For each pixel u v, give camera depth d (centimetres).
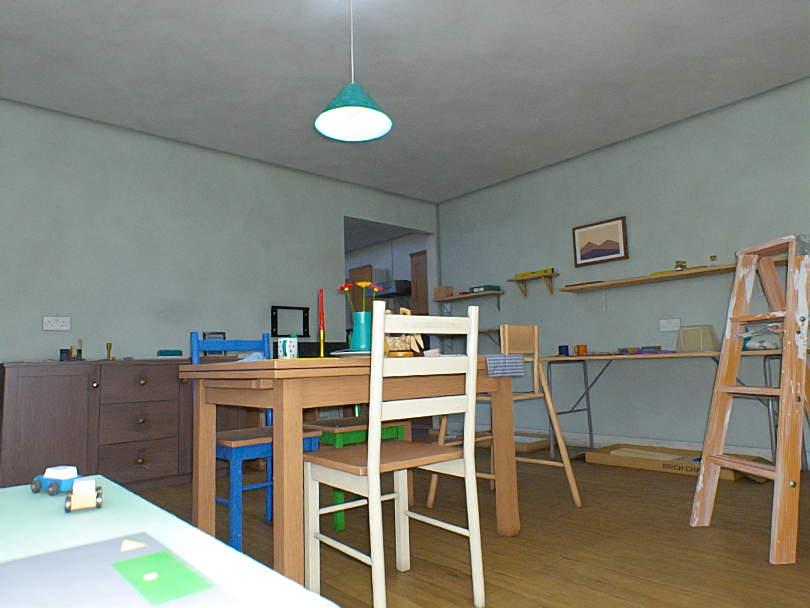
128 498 72.6
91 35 276.7
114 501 71.1
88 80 319.2
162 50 291.5
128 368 330.7
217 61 303.5
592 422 440.2
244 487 211.4
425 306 646.3
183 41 284.1
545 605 160.6
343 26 275.7
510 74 326.9
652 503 268.0
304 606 38.3
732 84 347.4
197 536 55.1
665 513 250.4
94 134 370.0
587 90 349.4
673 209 400.3
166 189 398.4
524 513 257.4
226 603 36.4
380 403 146.2
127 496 73.8
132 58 298.1
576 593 168.2
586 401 433.4
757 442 352.6
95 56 295.2
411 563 197.6
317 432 234.3
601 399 435.3
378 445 145.8
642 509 258.1
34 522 62.2
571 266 461.8
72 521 62.1
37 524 61.3
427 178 507.0
